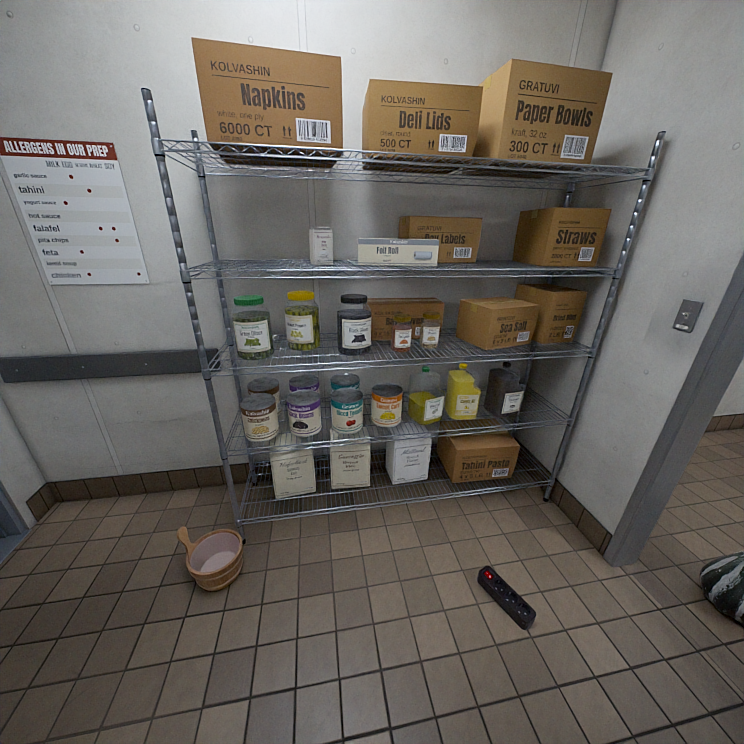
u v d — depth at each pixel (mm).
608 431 1569
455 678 1178
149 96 917
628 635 1313
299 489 1747
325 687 1150
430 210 1613
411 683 1164
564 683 1170
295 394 1565
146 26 1180
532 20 1373
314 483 1762
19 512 1675
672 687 1161
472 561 1602
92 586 1461
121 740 1021
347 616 1365
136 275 1499
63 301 1493
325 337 1786
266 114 1019
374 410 1620
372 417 1657
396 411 1604
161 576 1509
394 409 1591
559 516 1866
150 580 1490
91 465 1853
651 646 1278
